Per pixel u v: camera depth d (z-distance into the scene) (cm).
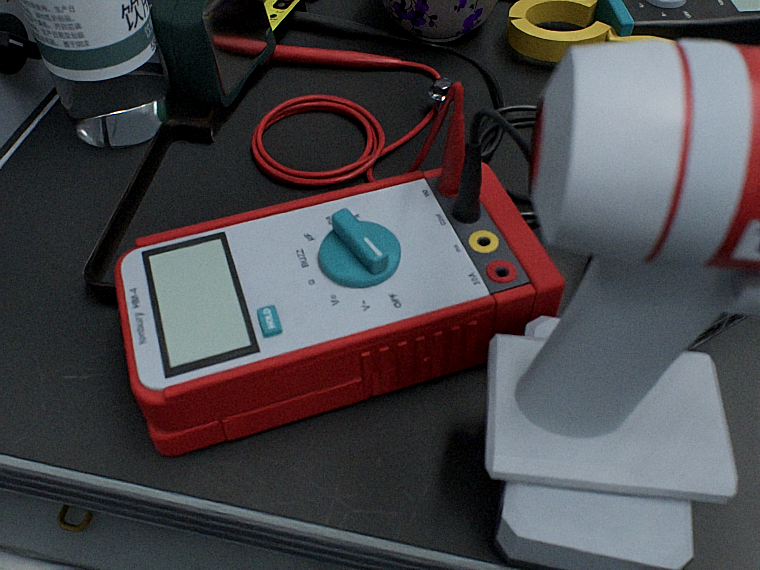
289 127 46.6
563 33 48.8
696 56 16.7
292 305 31.3
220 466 31.9
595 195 16.7
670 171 16.1
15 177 43.8
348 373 31.4
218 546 62.8
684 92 16.2
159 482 31.4
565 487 27.0
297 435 32.8
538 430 26.9
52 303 37.7
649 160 16.1
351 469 31.7
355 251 31.9
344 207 35.0
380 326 30.3
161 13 42.2
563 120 16.9
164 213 41.8
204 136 45.1
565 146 16.7
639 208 16.6
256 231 34.1
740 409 33.5
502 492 28.6
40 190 43.0
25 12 39.3
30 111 46.1
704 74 16.3
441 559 29.6
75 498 33.0
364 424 33.1
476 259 32.9
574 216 17.2
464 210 33.9
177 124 44.8
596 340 22.8
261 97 48.6
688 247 17.2
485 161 44.5
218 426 31.0
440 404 33.8
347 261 32.0
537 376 26.0
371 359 31.2
